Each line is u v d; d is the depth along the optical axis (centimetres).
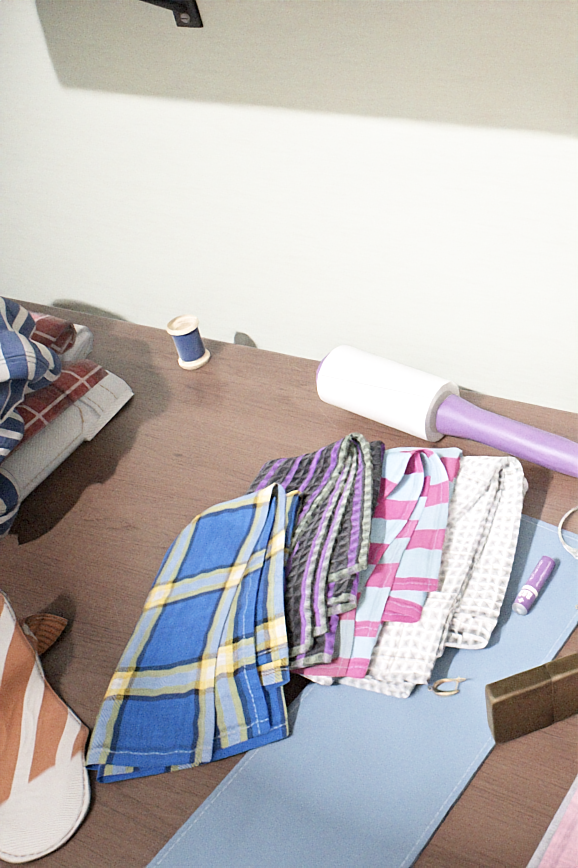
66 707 61.5
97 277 101.7
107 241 98.1
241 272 92.7
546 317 81.0
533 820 53.3
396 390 77.8
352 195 82.4
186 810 55.5
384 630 62.0
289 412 84.2
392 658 60.8
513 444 74.9
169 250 95.1
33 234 102.3
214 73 81.5
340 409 83.9
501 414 81.5
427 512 68.5
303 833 53.5
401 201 80.7
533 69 69.8
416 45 72.5
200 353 90.6
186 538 69.7
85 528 74.8
